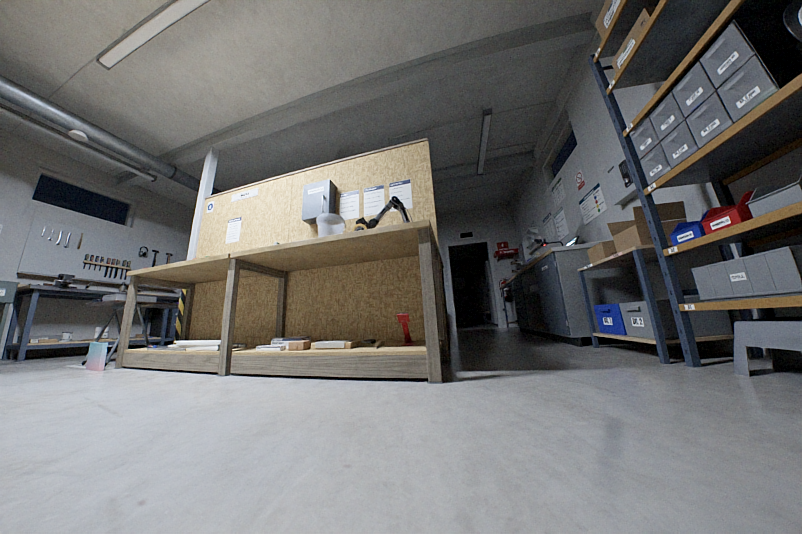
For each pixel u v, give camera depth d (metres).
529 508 0.346
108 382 1.289
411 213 1.927
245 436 0.639
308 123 2.928
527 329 3.260
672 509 0.302
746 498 0.290
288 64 2.198
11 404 0.836
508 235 5.300
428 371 1.122
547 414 0.679
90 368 1.705
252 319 2.147
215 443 0.597
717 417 0.529
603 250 1.609
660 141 1.031
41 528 0.294
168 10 1.461
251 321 2.145
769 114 0.650
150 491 0.402
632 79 1.247
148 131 2.778
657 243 1.120
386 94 2.369
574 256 1.954
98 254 3.252
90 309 3.124
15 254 2.460
